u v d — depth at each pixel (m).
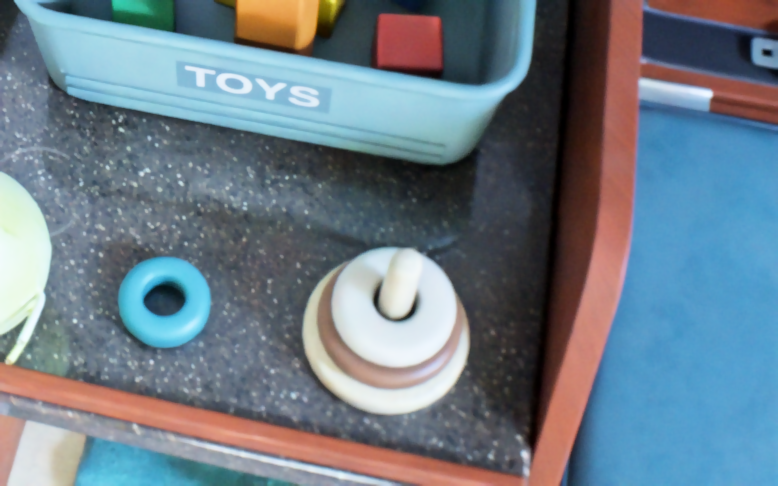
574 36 0.851
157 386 0.756
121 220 0.816
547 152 0.815
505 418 0.725
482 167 0.814
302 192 0.816
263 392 0.748
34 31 0.823
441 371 0.721
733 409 0.771
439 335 0.706
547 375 0.719
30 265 0.706
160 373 0.760
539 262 0.775
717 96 0.912
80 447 1.185
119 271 0.798
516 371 0.740
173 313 0.780
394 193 0.810
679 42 0.935
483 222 0.793
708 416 0.770
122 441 0.762
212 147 0.839
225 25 0.882
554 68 0.848
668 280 0.824
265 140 0.838
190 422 0.724
